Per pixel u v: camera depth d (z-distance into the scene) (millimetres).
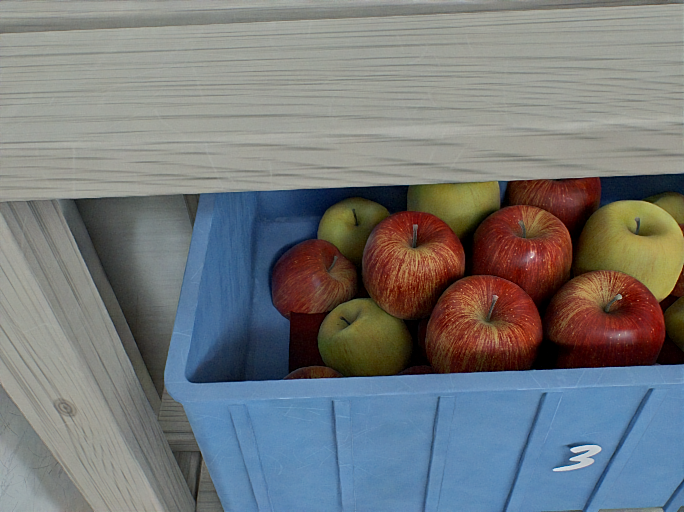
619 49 200
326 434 323
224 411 306
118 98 190
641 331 361
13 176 182
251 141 176
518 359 364
